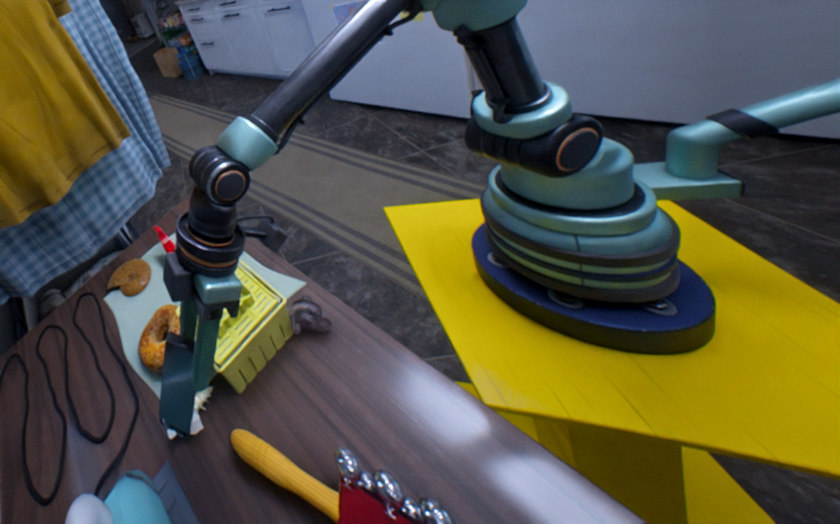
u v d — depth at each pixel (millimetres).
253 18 2679
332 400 419
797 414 395
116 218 785
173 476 428
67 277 1083
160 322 564
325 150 2000
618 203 413
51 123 593
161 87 4156
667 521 645
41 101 580
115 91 747
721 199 1147
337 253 1476
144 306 639
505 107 390
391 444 374
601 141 390
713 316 432
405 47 1737
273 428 422
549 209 440
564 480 323
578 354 468
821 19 1052
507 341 500
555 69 1470
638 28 1259
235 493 396
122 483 388
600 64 1371
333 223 1593
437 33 1591
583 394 443
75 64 600
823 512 759
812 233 1034
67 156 617
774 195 1117
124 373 551
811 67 1101
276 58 2727
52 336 684
